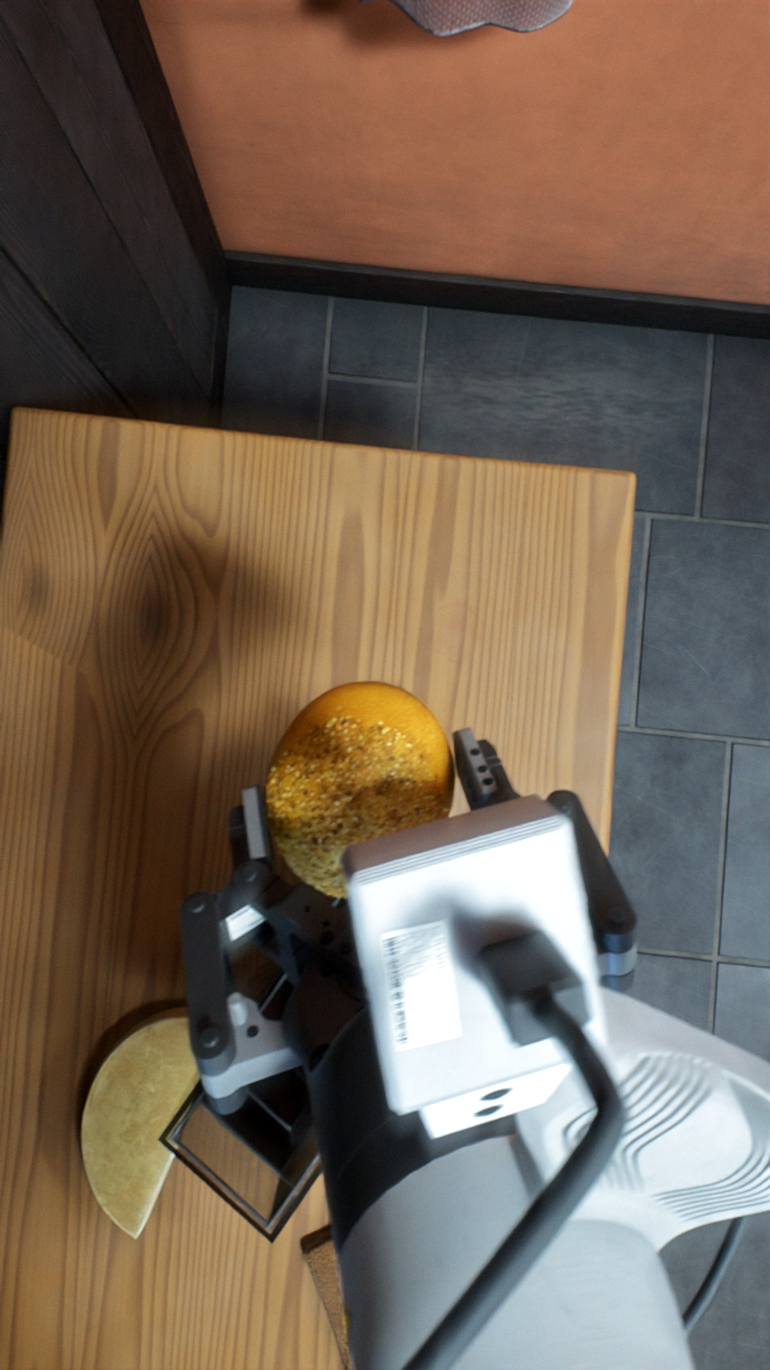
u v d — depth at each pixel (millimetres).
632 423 1511
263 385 1511
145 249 1029
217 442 701
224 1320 681
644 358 1514
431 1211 212
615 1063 186
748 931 1487
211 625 696
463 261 1387
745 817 1492
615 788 1493
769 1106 214
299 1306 682
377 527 699
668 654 1500
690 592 1503
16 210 696
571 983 134
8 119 669
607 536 700
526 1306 194
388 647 696
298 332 1513
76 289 831
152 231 1050
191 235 1222
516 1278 109
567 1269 199
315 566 698
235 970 689
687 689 1498
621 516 700
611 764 695
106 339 922
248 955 689
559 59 960
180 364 1218
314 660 696
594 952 293
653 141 1074
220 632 696
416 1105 152
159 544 698
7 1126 685
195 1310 681
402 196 1236
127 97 926
